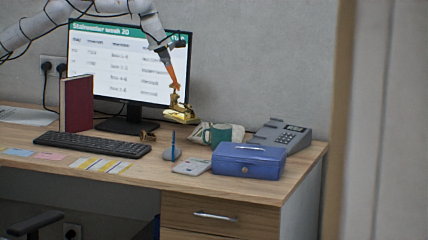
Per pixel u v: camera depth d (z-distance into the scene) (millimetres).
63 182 4686
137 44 4264
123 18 4462
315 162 4090
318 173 4276
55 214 3611
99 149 4047
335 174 1177
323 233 1198
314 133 4327
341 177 1176
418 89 994
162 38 4007
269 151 3877
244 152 3853
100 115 4553
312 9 4204
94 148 4058
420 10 976
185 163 3912
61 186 4694
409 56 989
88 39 4341
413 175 1016
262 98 4359
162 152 4089
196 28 4373
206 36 4368
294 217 3945
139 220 4673
